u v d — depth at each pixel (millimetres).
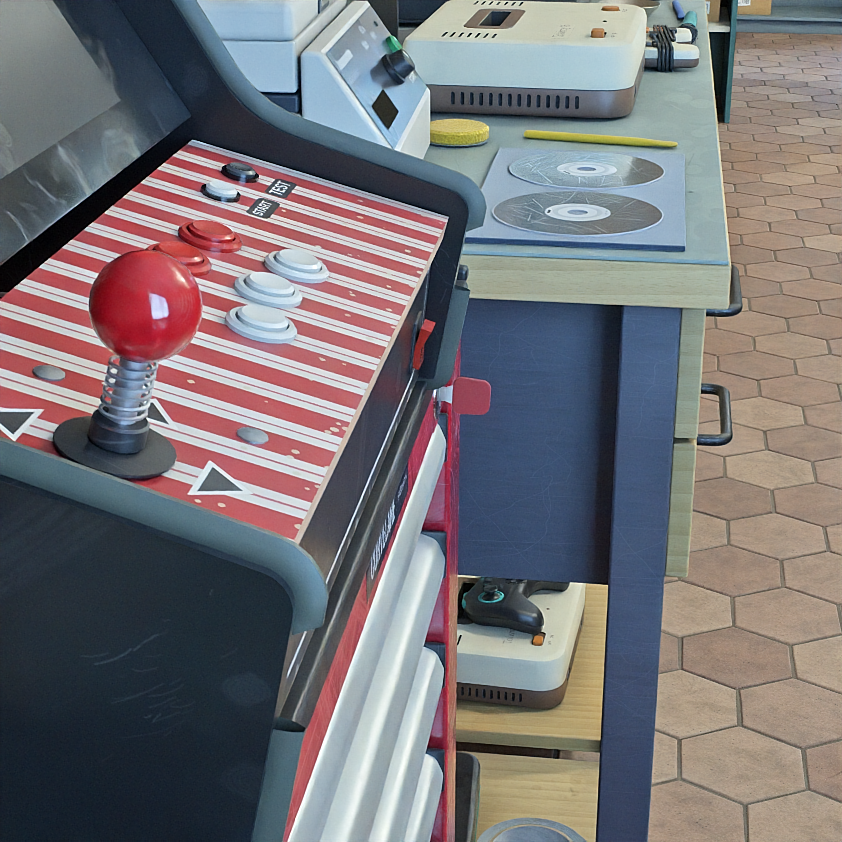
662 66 1714
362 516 745
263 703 483
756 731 2243
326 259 751
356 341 673
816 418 3263
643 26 1616
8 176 655
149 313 499
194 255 696
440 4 1962
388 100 1209
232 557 469
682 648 2443
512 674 1951
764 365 3537
